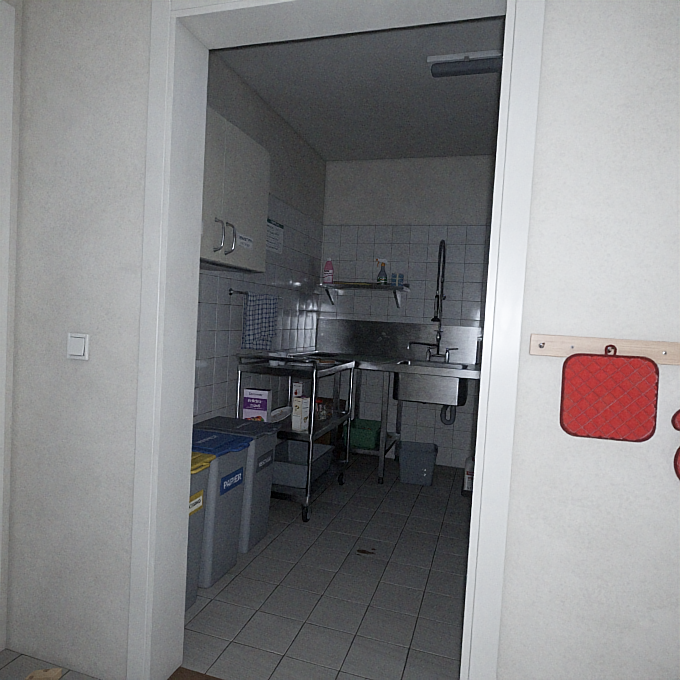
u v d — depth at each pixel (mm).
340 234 4355
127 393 1514
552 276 1155
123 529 1532
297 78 2874
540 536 1178
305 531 2735
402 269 4204
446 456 4139
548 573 1175
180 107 1459
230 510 2221
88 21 1518
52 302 1589
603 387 1090
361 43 2470
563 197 1143
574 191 1136
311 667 1681
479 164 4005
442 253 3981
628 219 1106
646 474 1109
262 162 2508
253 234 2468
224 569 2226
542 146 1153
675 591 1099
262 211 2544
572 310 1144
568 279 1145
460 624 1969
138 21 1466
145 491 1485
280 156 3487
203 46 1546
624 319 1114
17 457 1651
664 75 1078
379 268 4262
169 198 1439
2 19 1517
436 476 3844
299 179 3838
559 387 1157
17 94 1597
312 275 4228
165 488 1513
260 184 2503
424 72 2722
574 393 1107
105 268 1525
